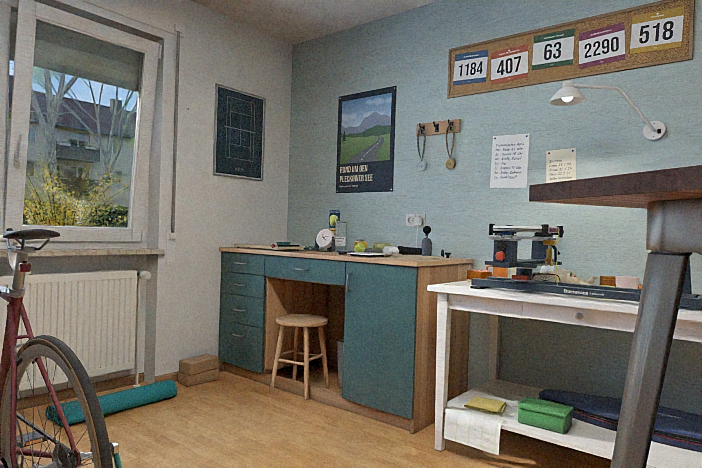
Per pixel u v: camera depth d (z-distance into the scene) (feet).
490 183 9.387
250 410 8.910
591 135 8.305
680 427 6.405
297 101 12.673
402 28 10.698
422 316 8.175
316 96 12.260
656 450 6.195
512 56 9.138
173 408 8.888
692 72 7.438
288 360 9.818
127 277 9.643
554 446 7.781
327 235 10.483
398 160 10.718
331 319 11.741
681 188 1.483
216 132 11.049
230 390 9.971
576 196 1.874
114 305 9.462
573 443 6.328
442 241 10.026
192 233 10.681
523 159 9.000
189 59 10.498
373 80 11.167
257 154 11.980
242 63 11.583
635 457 1.842
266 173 12.256
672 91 7.594
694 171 1.446
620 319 5.987
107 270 9.641
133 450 7.184
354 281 8.781
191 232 10.661
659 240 1.829
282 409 9.009
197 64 10.652
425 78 10.324
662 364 1.780
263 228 12.234
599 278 8.200
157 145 10.143
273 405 9.199
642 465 1.815
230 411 8.830
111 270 9.699
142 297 10.292
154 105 10.236
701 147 7.356
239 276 10.778
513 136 9.121
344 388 8.892
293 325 9.591
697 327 5.508
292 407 9.127
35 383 8.448
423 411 8.294
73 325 8.896
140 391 8.899
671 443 6.317
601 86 7.431
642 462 1.815
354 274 8.783
